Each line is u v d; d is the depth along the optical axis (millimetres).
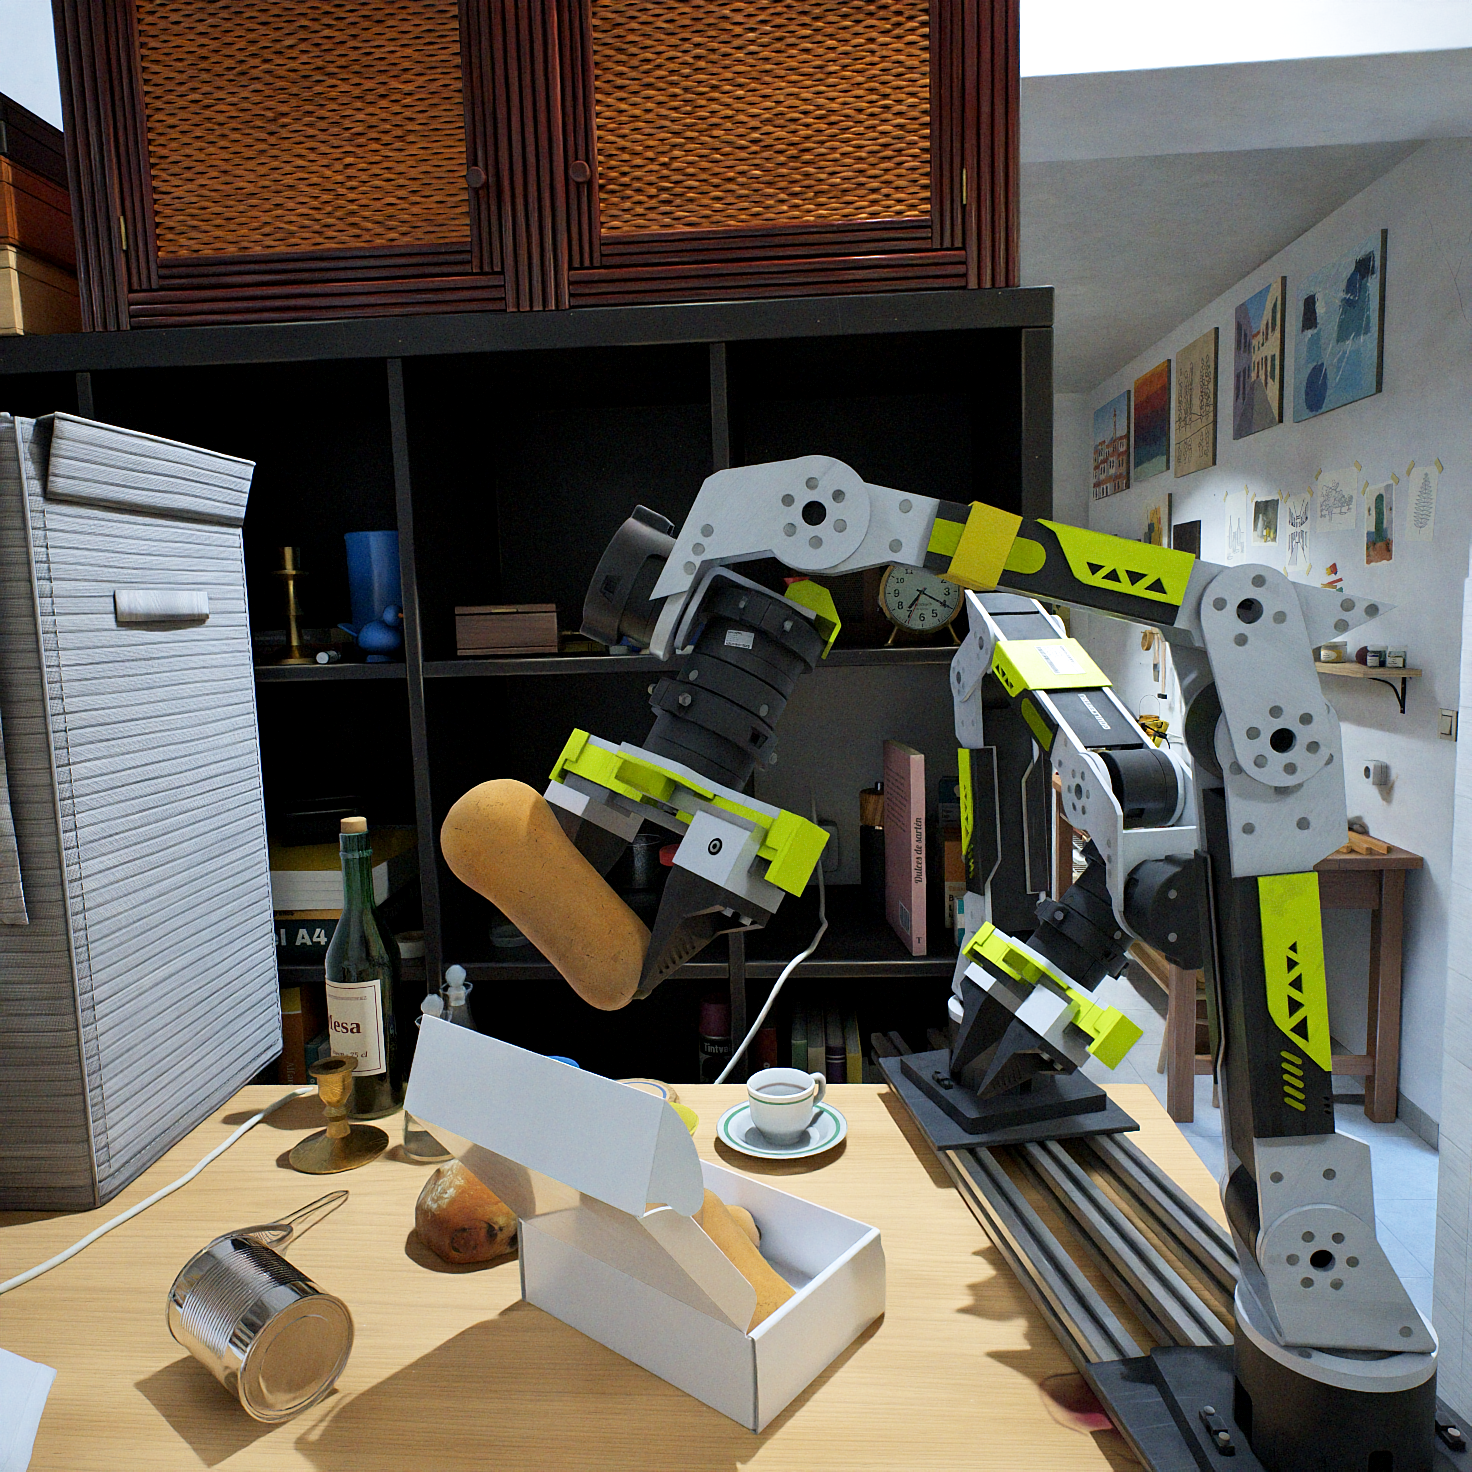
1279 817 526
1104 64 1474
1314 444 3650
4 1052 932
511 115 1173
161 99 1204
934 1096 1020
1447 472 2906
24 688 894
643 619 554
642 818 599
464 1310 796
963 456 1529
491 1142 659
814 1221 810
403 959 1325
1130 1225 824
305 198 1204
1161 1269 769
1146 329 4956
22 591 886
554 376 1336
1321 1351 557
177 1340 741
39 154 1264
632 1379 719
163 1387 726
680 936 511
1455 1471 561
